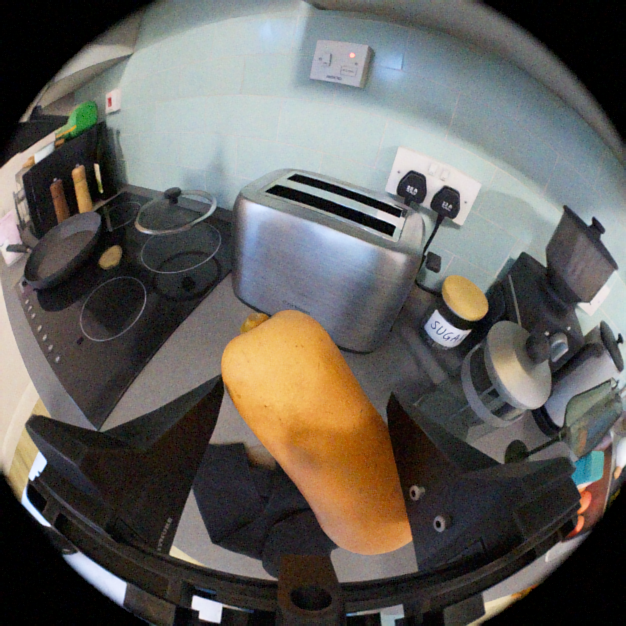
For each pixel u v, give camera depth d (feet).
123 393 0.971
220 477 0.843
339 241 0.931
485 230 1.331
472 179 1.090
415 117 1.075
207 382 0.319
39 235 1.435
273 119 1.377
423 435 0.256
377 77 0.979
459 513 0.164
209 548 0.643
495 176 1.086
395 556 0.704
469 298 1.233
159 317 1.267
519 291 1.058
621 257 0.759
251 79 1.189
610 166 0.485
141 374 1.066
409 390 1.256
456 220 1.286
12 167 0.984
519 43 0.255
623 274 0.799
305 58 1.003
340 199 1.082
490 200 1.196
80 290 1.260
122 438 0.171
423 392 1.257
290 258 1.058
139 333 1.180
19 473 1.361
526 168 0.944
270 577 0.603
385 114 1.132
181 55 1.067
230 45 0.991
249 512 0.785
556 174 0.841
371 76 0.986
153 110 1.518
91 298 1.243
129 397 0.978
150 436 0.189
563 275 0.808
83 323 1.125
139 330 1.191
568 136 0.621
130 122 1.660
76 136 1.368
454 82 0.819
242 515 0.771
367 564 0.680
